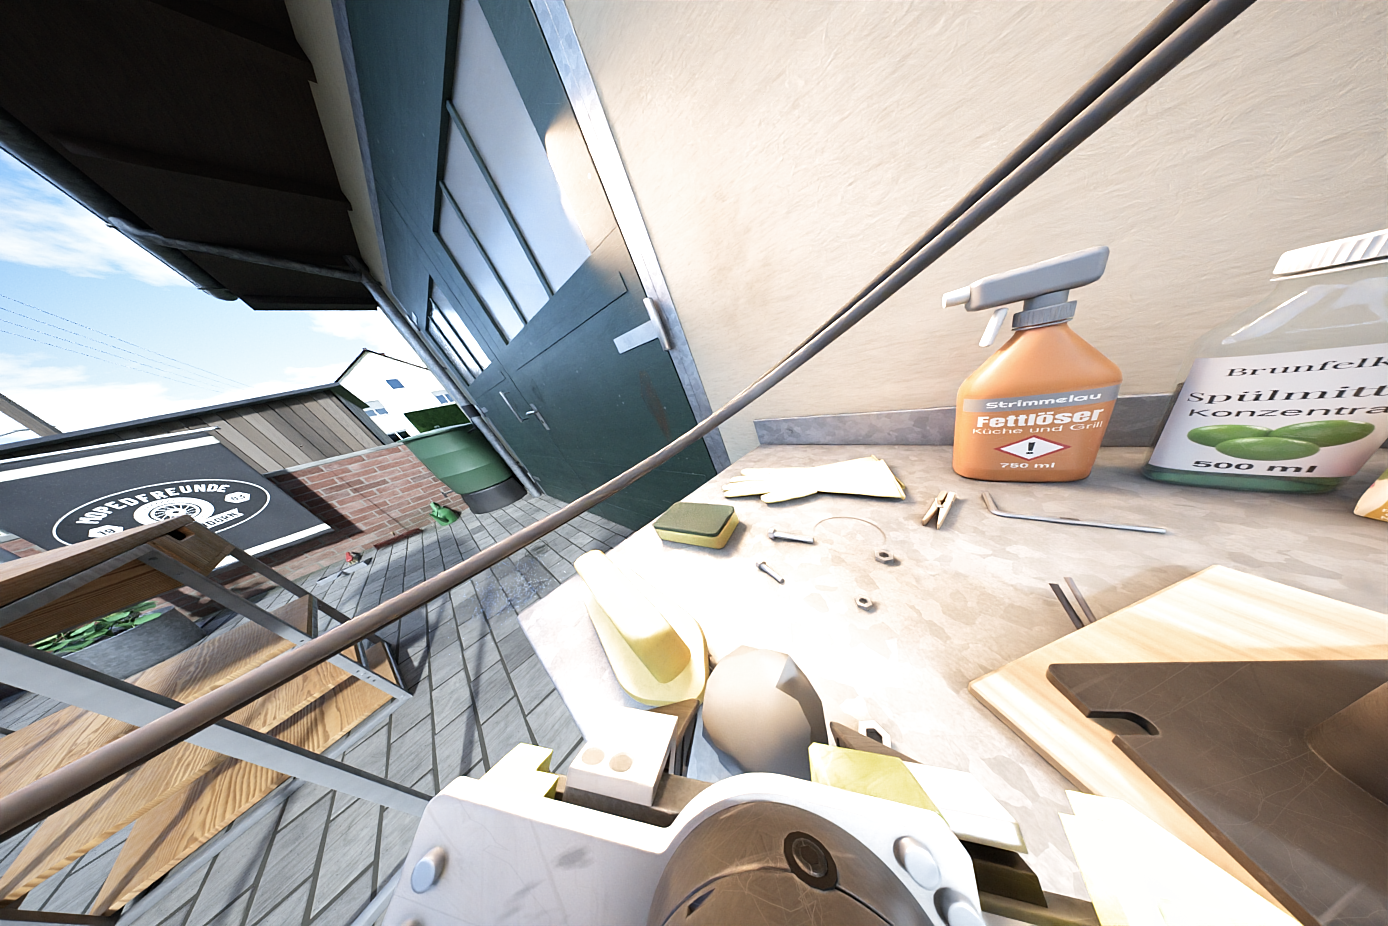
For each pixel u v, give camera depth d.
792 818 0.050
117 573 0.586
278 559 2.111
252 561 0.930
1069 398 0.237
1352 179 0.186
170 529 0.725
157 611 1.602
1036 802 0.107
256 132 1.069
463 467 2.442
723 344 0.553
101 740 0.574
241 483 1.857
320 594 1.817
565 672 0.205
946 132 0.268
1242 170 0.204
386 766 0.738
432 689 0.932
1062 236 0.262
